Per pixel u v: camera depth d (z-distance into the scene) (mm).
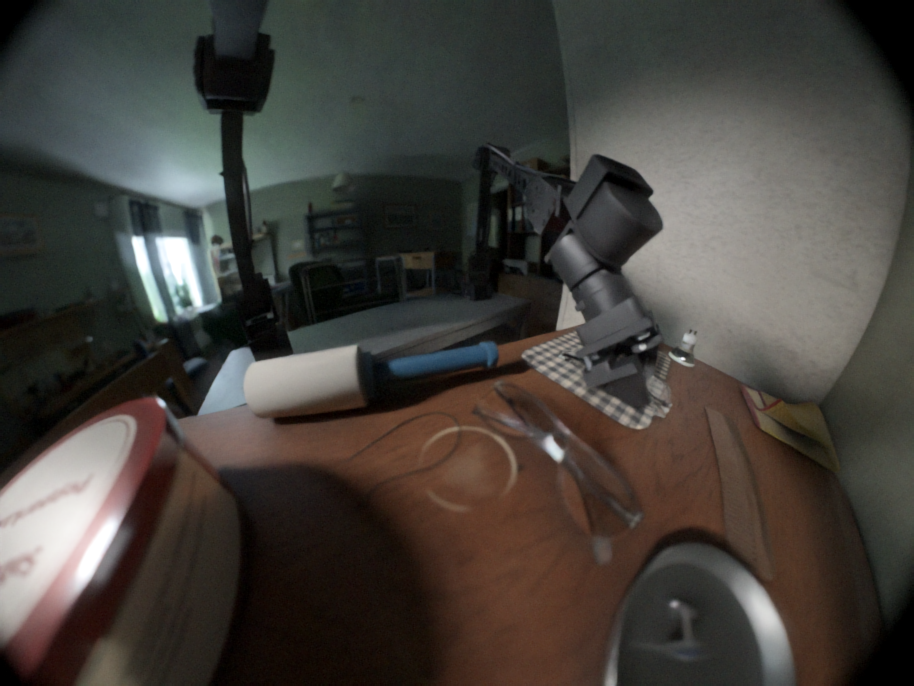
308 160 1713
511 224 2168
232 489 74
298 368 131
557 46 382
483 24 337
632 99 139
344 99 884
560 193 140
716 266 149
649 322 95
